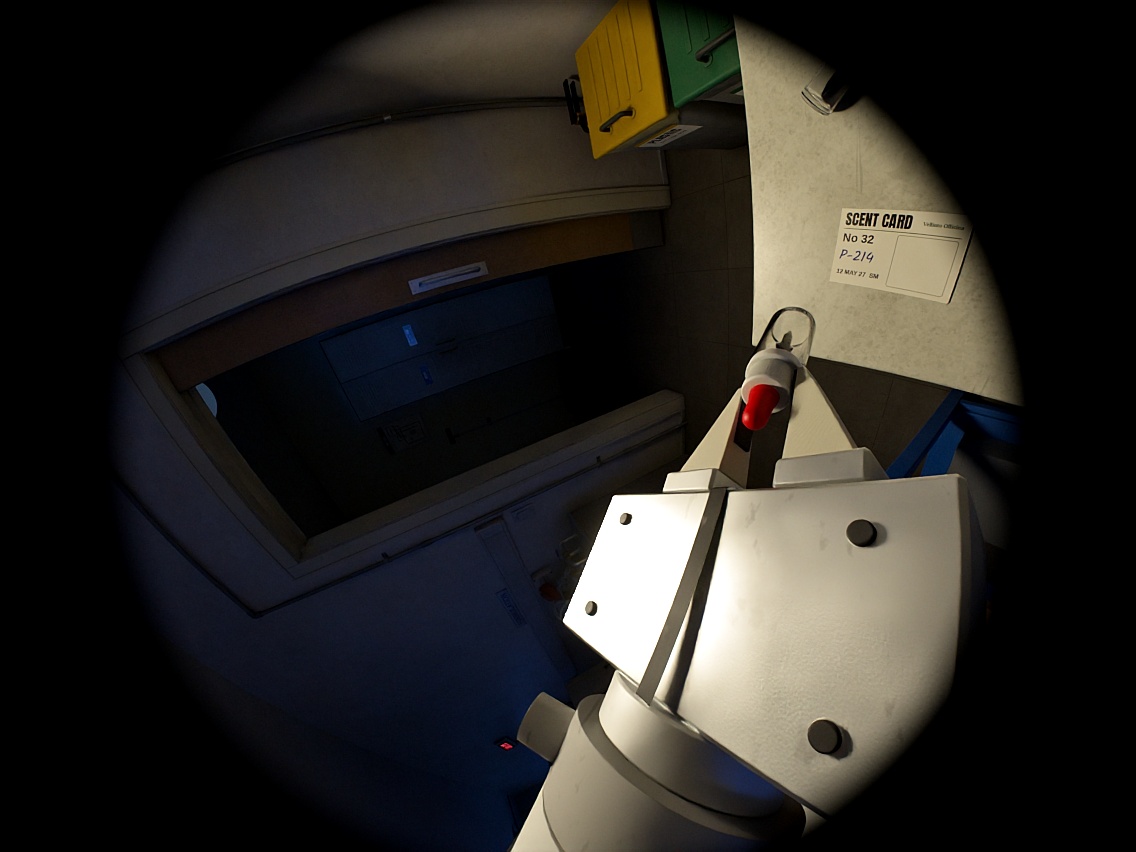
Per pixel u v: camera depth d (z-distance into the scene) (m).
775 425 1.244
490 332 2.486
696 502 0.105
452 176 0.892
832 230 0.188
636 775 0.060
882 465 0.877
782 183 0.202
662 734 0.065
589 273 2.076
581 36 0.595
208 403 1.431
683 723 0.066
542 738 0.085
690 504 0.108
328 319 0.949
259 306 0.836
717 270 1.192
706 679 0.068
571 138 0.980
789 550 0.069
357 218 0.830
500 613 1.804
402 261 0.980
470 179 0.917
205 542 0.951
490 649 1.910
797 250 0.218
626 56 0.515
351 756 1.671
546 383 3.228
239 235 0.700
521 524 1.596
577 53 0.615
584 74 0.638
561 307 2.703
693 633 0.079
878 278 0.174
